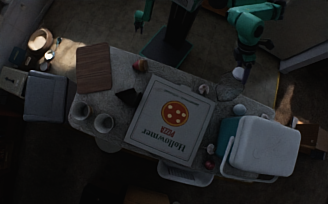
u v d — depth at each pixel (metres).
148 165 1.686
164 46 1.579
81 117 0.740
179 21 1.150
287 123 1.917
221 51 1.905
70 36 1.734
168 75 0.866
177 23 1.189
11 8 1.144
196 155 0.838
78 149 1.622
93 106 0.810
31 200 1.467
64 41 1.720
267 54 1.986
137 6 1.858
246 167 0.564
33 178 1.510
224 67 1.886
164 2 1.901
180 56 1.584
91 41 1.754
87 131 0.793
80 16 1.772
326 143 1.505
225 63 1.893
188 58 1.849
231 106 0.886
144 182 1.659
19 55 1.379
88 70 0.818
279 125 0.599
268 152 0.580
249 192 1.764
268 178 1.811
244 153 0.570
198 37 1.892
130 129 0.775
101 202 1.456
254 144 0.576
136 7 1.855
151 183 1.670
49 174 1.545
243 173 0.854
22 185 1.477
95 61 0.827
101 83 0.819
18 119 1.376
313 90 2.047
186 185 1.704
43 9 1.650
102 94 0.821
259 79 1.926
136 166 1.671
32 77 0.851
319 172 1.923
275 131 0.592
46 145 1.580
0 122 1.207
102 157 1.644
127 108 0.827
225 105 0.883
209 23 1.932
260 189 1.783
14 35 1.373
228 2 0.576
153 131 0.785
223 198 1.726
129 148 0.808
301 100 1.990
